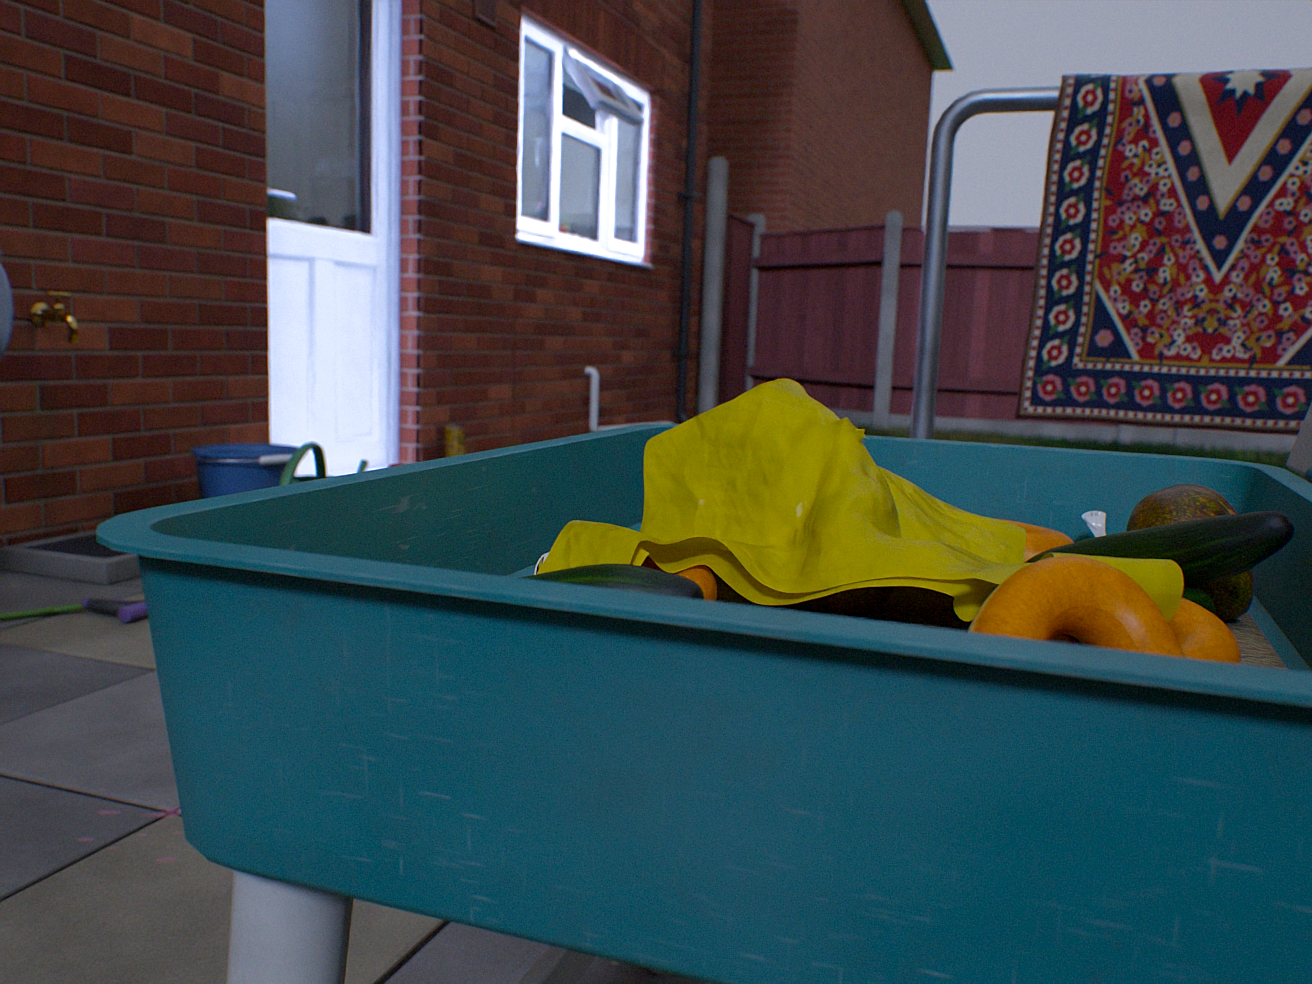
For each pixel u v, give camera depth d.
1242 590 0.722
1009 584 0.485
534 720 0.393
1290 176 1.820
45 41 2.764
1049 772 0.335
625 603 0.359
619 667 0.377
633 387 6.722
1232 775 0.317
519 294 5.239
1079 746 0.330
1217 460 0.932
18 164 2.729
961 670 0.337
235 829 0.453
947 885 0.353
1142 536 0.703
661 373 7.165
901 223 7.510
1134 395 1.936
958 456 1.004
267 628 0.426
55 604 2.440
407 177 4.409
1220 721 0.315
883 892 0.361
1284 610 0.710
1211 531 0.659
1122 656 0.319
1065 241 1.943
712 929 0.386
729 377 8.424
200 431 3.374
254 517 0.539
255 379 3.583
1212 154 1.862
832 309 8.107
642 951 0.398
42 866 1.288
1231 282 1.877
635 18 6.271
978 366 7.537
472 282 4.824
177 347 3.259
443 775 0.412
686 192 7.144
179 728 0.456
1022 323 7.430
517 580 0.386
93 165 2.929
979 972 0.356
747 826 0.373
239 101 3.419
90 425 2.991
